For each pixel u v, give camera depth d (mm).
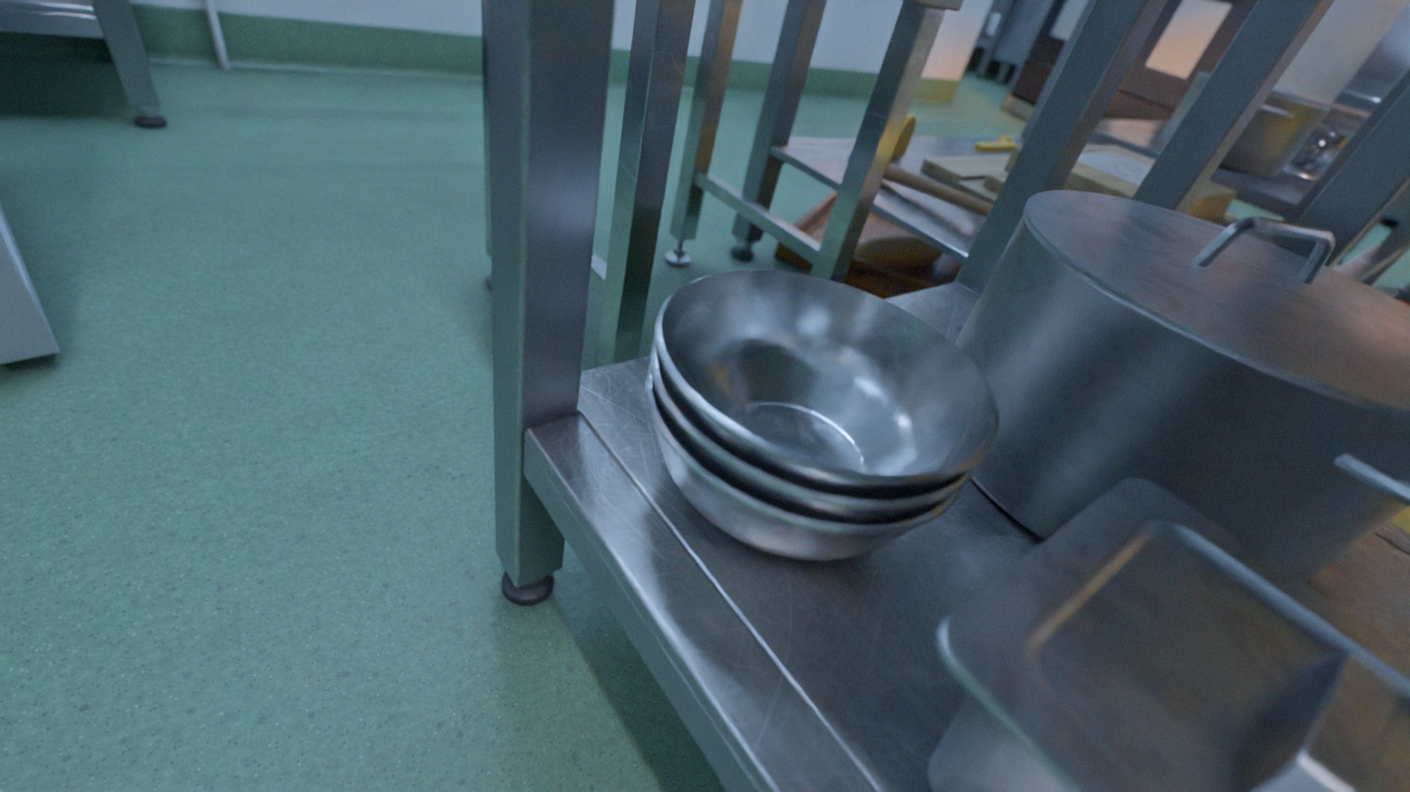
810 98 2305
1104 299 319
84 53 1185
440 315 777
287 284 763
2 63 1095
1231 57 521
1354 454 284
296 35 1354
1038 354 357
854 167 691
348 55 1429
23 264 650
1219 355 287
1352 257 2083
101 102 1054
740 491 271
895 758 259
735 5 794
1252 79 514
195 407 585
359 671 433
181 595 448
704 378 359
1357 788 159
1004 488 389
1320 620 228
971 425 311
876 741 263
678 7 440
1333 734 170
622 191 528
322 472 557
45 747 365
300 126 1146
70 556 454
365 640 450
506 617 486
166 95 1132
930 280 1155
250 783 371
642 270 571
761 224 838
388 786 384
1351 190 491
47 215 773
